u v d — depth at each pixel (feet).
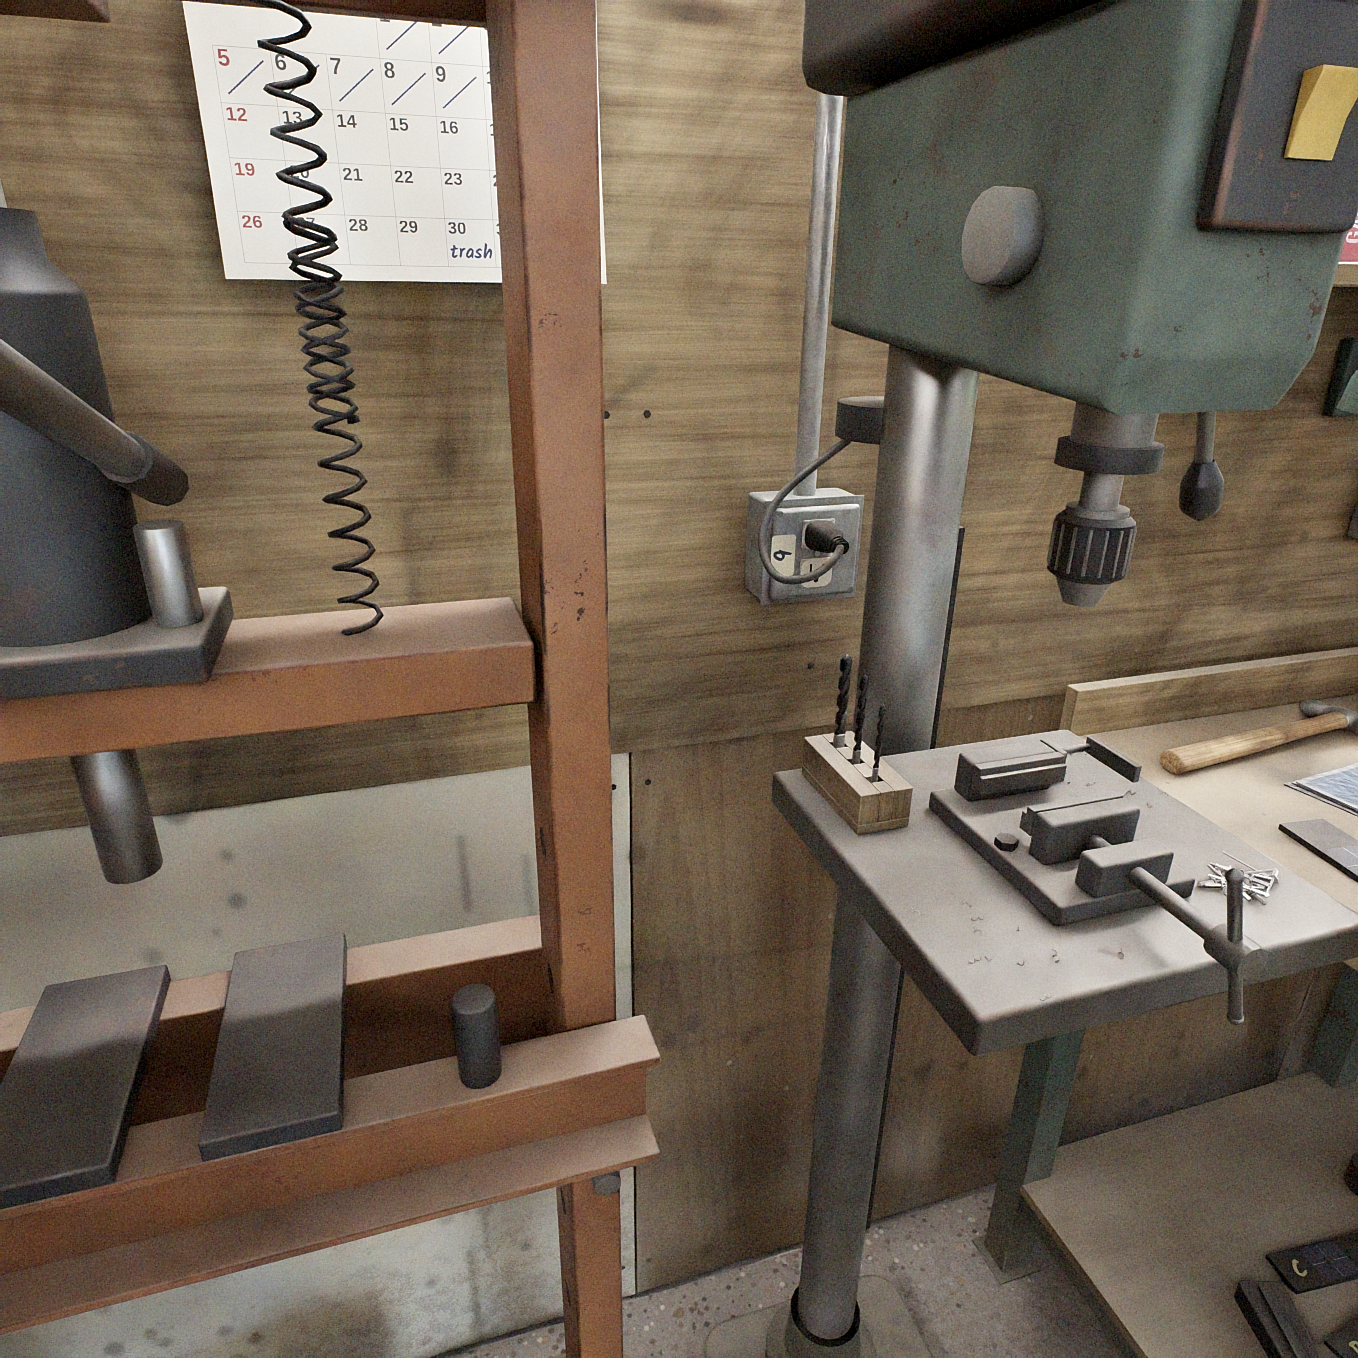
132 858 1.777
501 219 1.678
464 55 2.331
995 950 1.863
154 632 1.569
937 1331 4.368
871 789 2.235
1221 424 3.543
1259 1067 5.431
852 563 3.036
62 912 2.898
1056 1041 4.014
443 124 2.371
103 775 1.699
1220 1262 4.026
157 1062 2.190
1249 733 3.474
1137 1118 5.241
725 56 2.544
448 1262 4.005
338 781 3.008
